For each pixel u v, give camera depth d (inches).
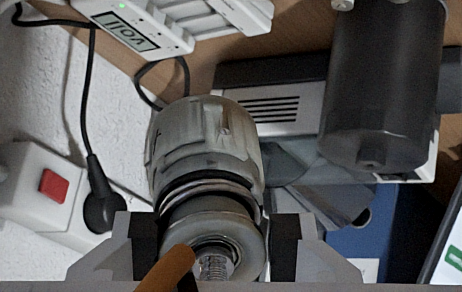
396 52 22.87
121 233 10.87
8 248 28.98
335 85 23.33
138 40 28.18
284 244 10.87
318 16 27.34
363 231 36.76
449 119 32.56
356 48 23.24
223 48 30.44
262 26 26.42
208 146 11.65
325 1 26.47
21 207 27.31
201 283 9.56
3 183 27.74
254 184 11.65
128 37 28.12
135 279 11.16
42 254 30.17
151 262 11.02
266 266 39.17
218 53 30.85
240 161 11.78
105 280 10.02
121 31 27.82
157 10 27.15
